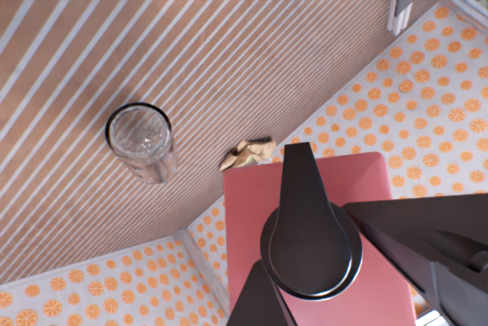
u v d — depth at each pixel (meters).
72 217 0.484
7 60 0.230
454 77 0.718
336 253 0.069
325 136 0.838
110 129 0.310
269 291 0.093
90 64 0.278
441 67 0.730
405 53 0.765
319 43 0.528
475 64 0.702
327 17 0.474
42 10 0.217
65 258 0.598
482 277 0.058
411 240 0.079
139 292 0.726
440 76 0.730
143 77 0.333
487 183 0.682
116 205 0.548
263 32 0.402
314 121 0.853
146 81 0.340
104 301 0.643
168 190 0.645
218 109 0.495
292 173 0.078
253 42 0.406
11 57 0.230
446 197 0.087
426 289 0.082
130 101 0.351
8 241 0.427
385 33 0.692
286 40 0.454
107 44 0.272
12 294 0.524
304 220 0.073
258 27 0.387
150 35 0.293
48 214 0.435
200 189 0.775
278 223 0.074
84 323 0.581
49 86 0.270
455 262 0.065
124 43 0.282
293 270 0.070
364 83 0.802
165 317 0.733
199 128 0.507
